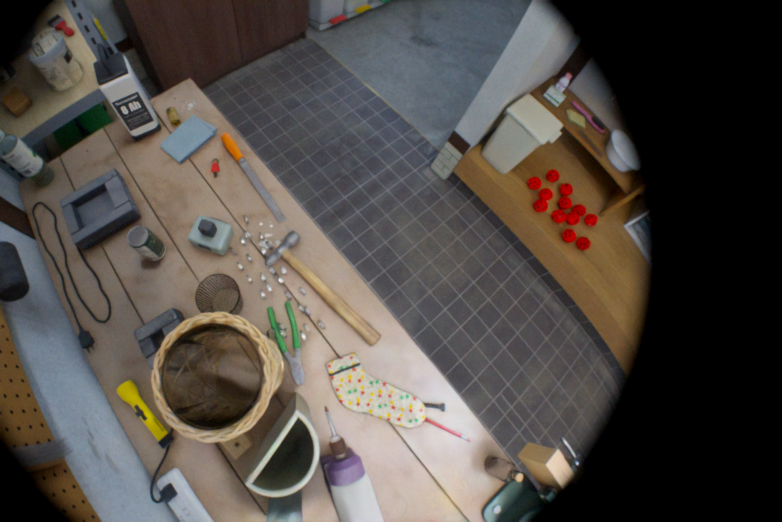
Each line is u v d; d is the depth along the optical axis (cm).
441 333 150.2
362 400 61.6
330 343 66.0
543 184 149.0
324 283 68.4
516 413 137.0
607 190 149.2
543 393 139.6
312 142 188.0
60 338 60.8
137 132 80.6
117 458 52.7
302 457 46.3
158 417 60.5
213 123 85.6
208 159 81.5
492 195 155.3
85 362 64.1
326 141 188.3
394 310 154.0
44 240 73.5
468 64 215.4
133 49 185.2
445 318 152.7
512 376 142.9
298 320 67.6
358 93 202.1
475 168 154.7
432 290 157.7
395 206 173.7
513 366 144.5
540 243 145.3
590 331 145.9
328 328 67.0
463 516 54.1
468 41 225.2
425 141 189.5
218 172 80.1
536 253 151.0
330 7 208.0
